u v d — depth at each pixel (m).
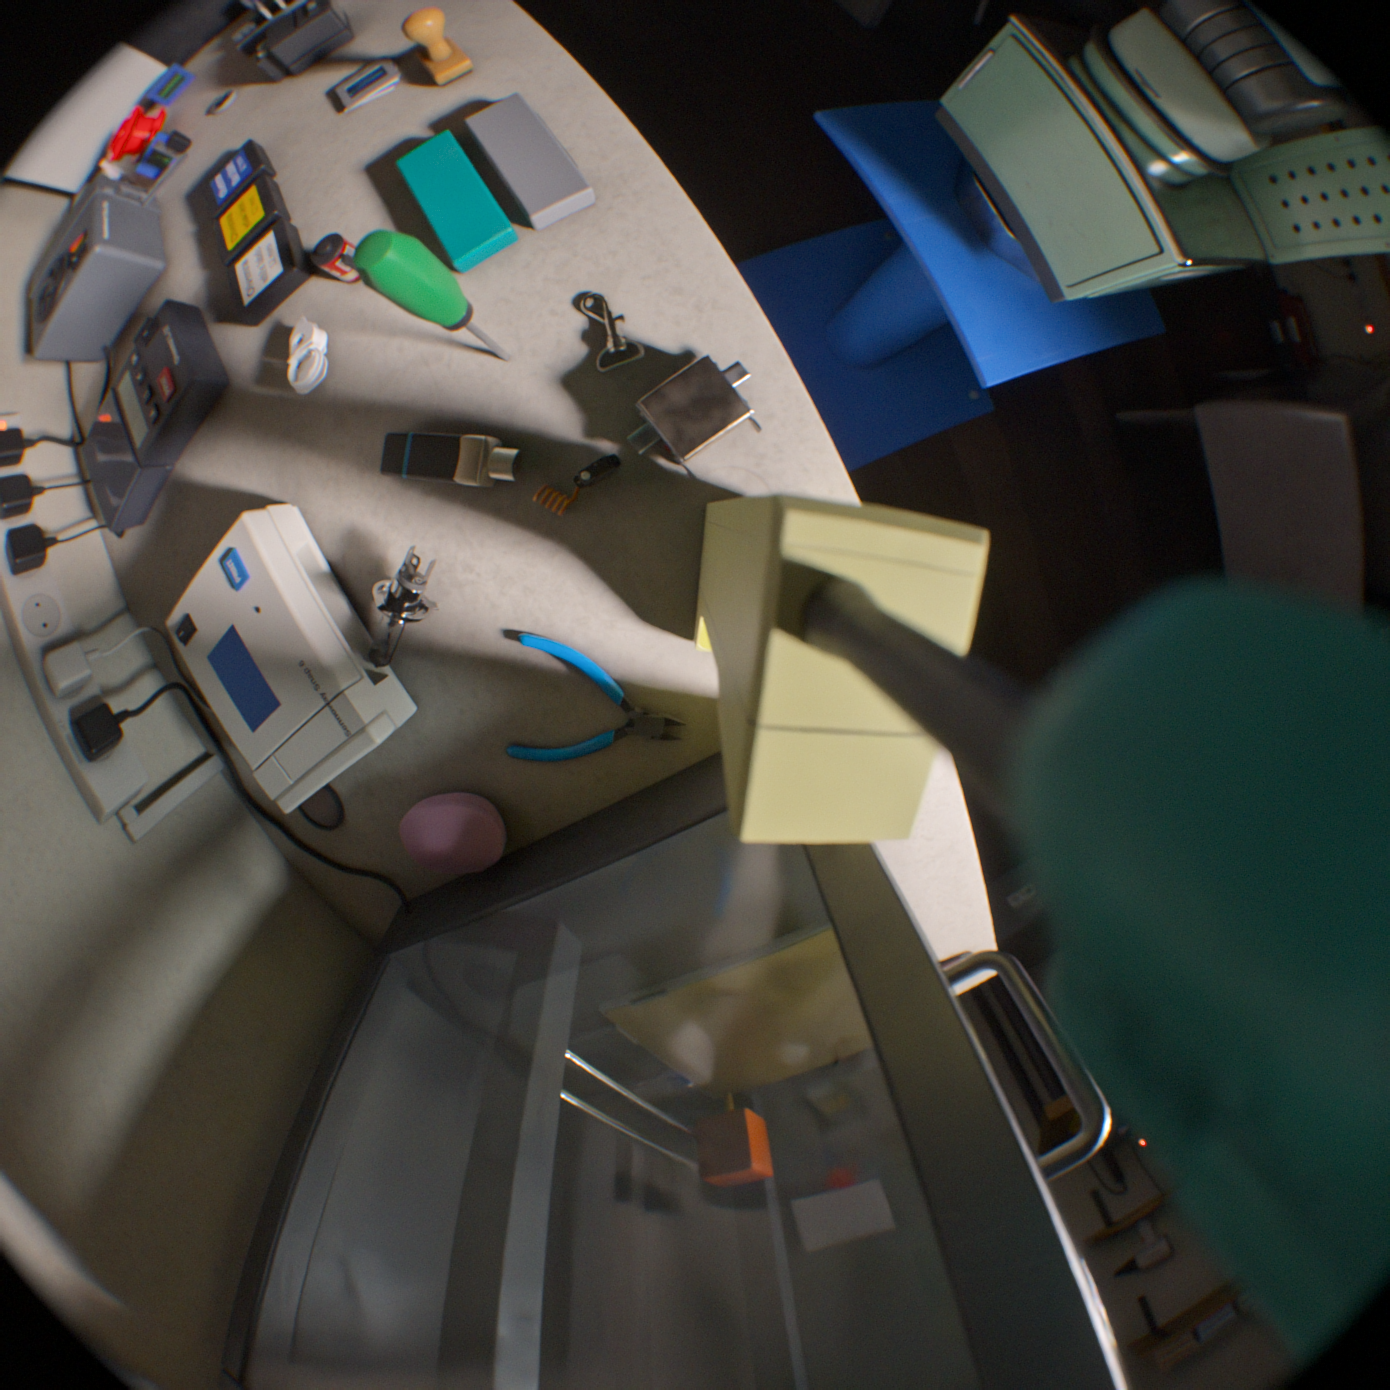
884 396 0.932
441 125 0.162
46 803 0.146
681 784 0.344
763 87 0.585
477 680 0.331
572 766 0.361
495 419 0.267
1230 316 0.762
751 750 0.120
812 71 0.553
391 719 0.297
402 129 0.155
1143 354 0.870
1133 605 1.168
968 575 0.106
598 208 0.215
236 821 0.341
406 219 0.197
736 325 0.256
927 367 0.906
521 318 0.242
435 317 0.151
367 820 0.368
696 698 0.348
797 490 0.300
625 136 0.190
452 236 0.197
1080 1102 0.113
